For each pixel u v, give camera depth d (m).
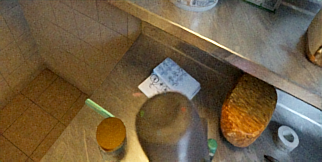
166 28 0.535
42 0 1.317
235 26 0.530
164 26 0.535
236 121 0.615
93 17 1.153
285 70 0.458
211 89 0.835
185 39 0.525
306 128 0.773
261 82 0.714
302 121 0.789
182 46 0.908
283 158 0.698
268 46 0.498
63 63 1.709
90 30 1.240
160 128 0.216
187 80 0.829
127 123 0.718
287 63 0.471
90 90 1.747
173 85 0.809
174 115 0.224
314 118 0.782
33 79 1.872
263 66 0.460
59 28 1.412
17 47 1.613
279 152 0.709
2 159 1.469
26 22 1.607
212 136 0.720
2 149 1.507
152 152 0.213
